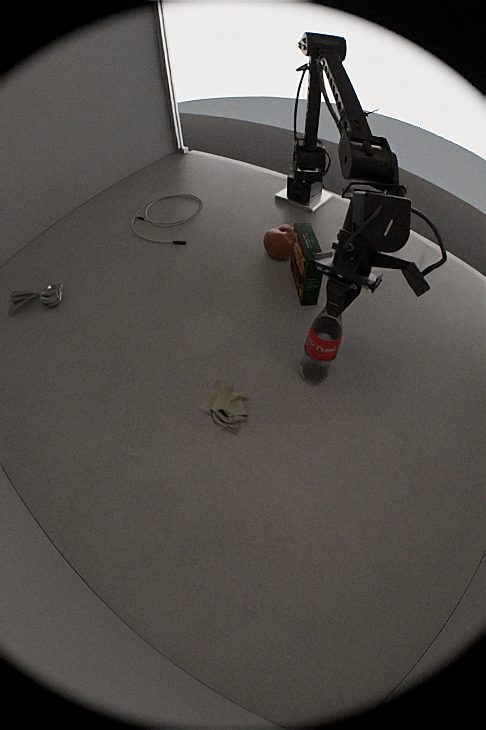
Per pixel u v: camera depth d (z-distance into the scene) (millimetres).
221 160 1136
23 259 908
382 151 333
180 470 551
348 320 693
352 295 430
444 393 588
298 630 394
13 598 241
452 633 308
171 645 387
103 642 302
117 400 626
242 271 784
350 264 391
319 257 431
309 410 594
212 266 799
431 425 556
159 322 718
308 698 314
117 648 311
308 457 549
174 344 685
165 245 857
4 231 845
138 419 603
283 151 2696
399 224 323
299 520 495
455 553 421
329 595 422
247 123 3236
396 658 333
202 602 430
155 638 394
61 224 988
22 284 839
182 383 637
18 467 556
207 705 278
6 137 636
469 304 707
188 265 807
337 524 485
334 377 625
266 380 630
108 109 850
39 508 514
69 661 210
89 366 670
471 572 392
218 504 517
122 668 267
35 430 598
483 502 460
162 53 795
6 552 317
